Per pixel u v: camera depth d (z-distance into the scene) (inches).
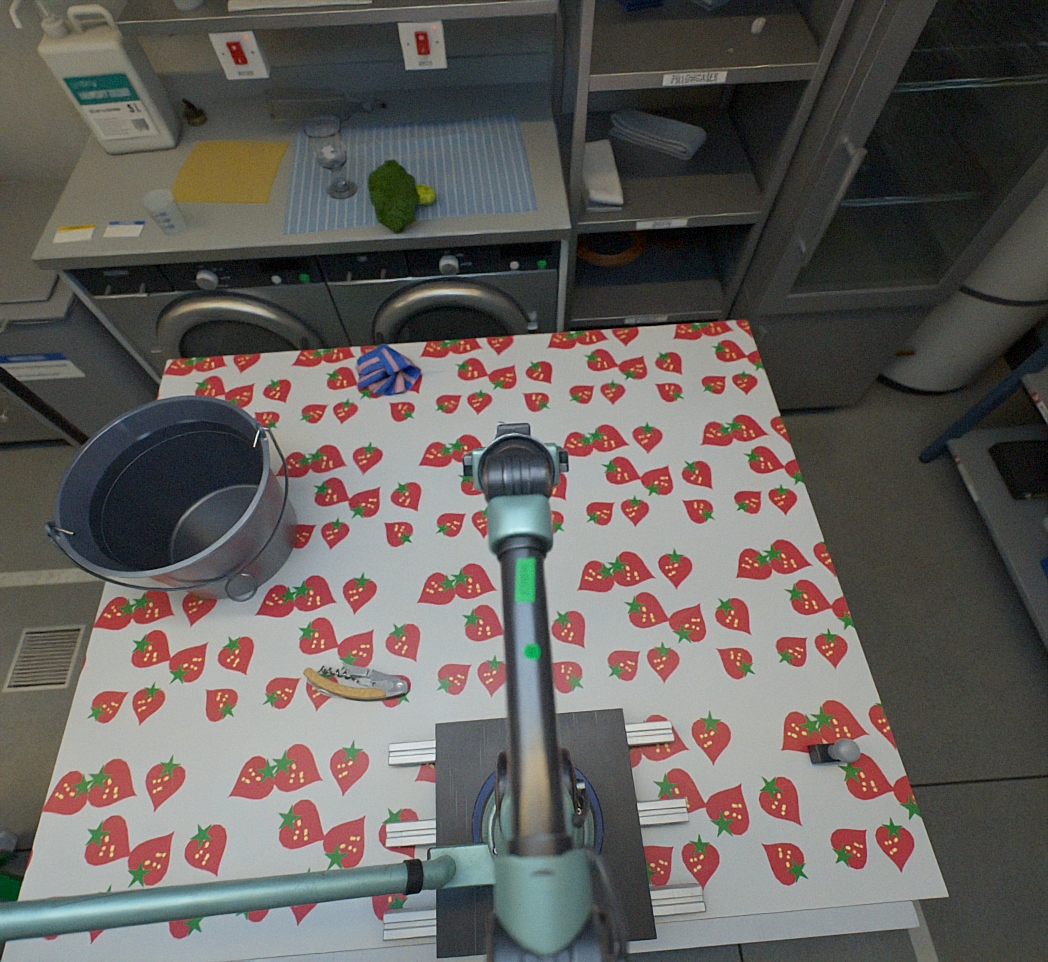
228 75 47.83
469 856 25.49
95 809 33.64
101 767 34.69
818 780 33.69
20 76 60.35
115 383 65.51
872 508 78.71
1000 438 76.24
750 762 34.20
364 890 21.72
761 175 60.26
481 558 40.63
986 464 74.42
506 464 16.80
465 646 37.74
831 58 45.88
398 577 40.07
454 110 61.23
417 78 62.35
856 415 85.98
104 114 54.82
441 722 35.56
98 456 35.47
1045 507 71.39
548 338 50.18
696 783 33.73
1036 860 59.44
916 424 85.02
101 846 32.75
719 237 72.77
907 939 56.57
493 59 61.22
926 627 70.95
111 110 54.61
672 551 40.62
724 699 35.90
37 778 64.73
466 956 30.21
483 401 47.10
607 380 47.89
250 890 20.13
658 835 32.53
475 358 49.27
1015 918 57.20
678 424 45.69
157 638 38.35
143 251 51.74
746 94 62.54
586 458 44.36
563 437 45.31
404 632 38.25
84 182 56.52
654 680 36.51
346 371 48.85
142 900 18.75
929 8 39.13
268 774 34.36
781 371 74.59
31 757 65.77
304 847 32.56
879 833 32.38
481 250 55.50
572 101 66.03
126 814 33.49
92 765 34.75
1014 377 65.97
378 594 39.52
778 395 79.24
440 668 37.10
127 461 37.05
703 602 38.84
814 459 82.53
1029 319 72.20
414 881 22.50
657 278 72.64
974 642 69.98
